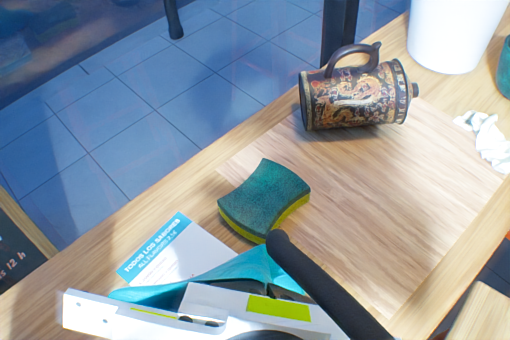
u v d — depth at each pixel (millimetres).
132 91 2231
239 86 2188
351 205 482
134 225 487
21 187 1890
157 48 2450
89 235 483
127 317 174
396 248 445
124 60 2407
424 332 389
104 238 479
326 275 85
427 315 398
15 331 416
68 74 2380
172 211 496
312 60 2278
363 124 524
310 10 2585
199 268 448
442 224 457
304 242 458
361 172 509
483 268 1491
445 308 401
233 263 354
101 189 1848
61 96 2261
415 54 619
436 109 564
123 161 1937
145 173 1884
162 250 464
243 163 530
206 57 2358
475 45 555
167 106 2137
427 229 455
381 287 420
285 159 529
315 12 2567
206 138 1984
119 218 495
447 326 1377
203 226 480
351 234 459
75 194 1842
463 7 504
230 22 2558
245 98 2129
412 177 499
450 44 559
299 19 2529
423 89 591
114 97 2214
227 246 463
